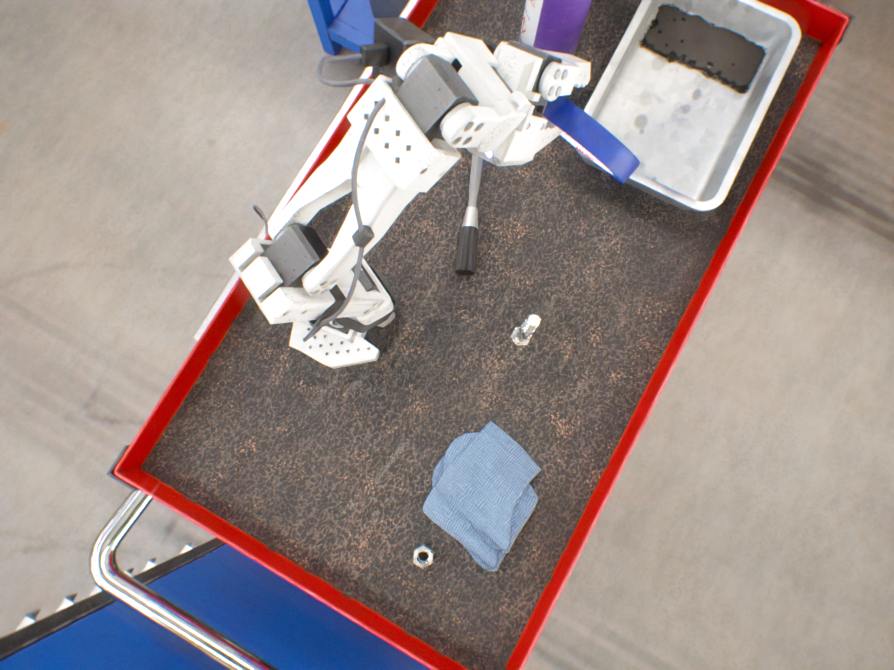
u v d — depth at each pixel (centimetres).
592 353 60.1
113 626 66.6
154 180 155.0
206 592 85.5
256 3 163.9
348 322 51.5
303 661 81.9
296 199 34.9
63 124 157.7
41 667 55.1
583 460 58.3
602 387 59.5
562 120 39.3
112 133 157.3
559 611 136.6
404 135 29.4
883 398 144.9
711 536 139.4
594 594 137.2
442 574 56.5
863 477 141.7
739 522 140.0
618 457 56.6
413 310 60.9
